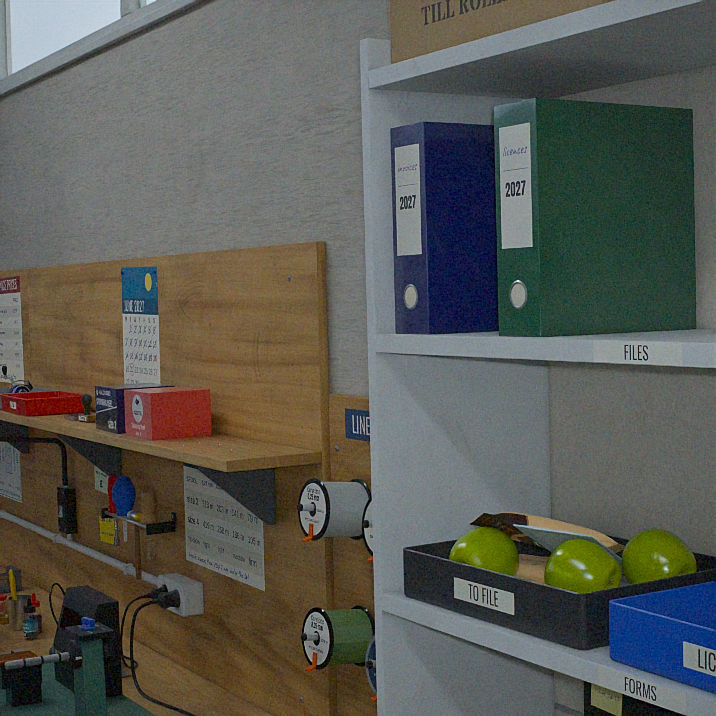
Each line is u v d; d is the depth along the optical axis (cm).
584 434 175.1
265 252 248.5
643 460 165.9
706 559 155.8
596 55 144.6
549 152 142.5
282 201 246.2
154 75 293.3
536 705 181.4
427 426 170.9
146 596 283.4
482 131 163.7
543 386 180.3
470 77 157.9
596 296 146.5
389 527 168.4
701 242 155.8
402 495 169.3
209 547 275.8
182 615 278.5
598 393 172.4
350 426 225.1
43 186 360.4
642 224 149.8
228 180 264.7
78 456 341.0
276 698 253.8
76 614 245.6
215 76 267.5
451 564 157.0
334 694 237.0
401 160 163.4
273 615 253.1
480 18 146.6
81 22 350.1
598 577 146.0
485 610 151.9
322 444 234.2
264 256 248.9
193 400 263.2
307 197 238.2
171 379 288.3
